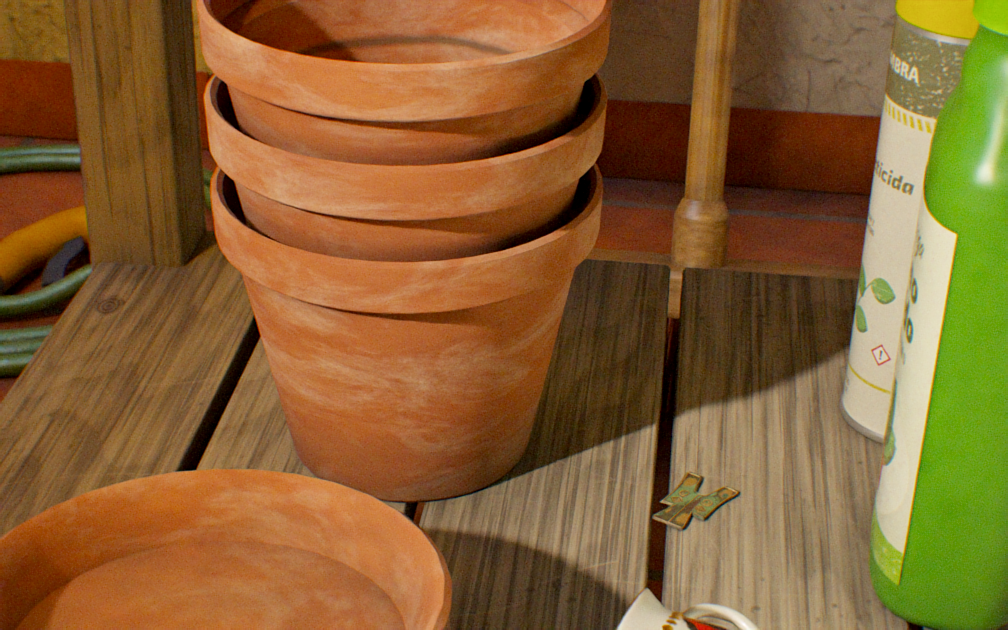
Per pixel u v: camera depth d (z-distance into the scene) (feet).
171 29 2.671
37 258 4.139
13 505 2.254
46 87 4.805
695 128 3.431
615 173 4.729
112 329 2.657
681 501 2.290
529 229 2.091
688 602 2.114
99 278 2.799
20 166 4.659
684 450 2.404
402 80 1.897
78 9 2.638
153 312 2.706
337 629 1.797
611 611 2.093
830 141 4.612
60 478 2.310
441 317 2.075
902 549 2.032
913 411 1.957
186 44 2.757
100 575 1.881
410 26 2.339
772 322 2.725
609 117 4.653
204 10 2.039
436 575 1.773
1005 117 1.793
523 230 2.083
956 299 1.861
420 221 2.007
